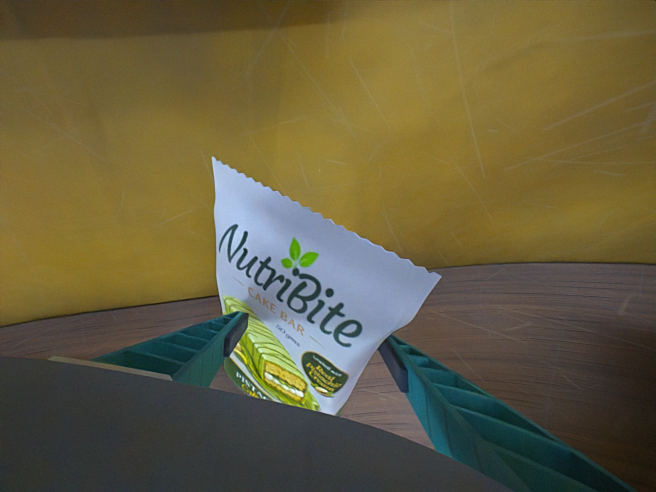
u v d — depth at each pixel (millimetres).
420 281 87
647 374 261
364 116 193
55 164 189
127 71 160
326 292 104
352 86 180
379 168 221
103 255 243
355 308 100
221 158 200
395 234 270
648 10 182
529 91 198
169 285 278
